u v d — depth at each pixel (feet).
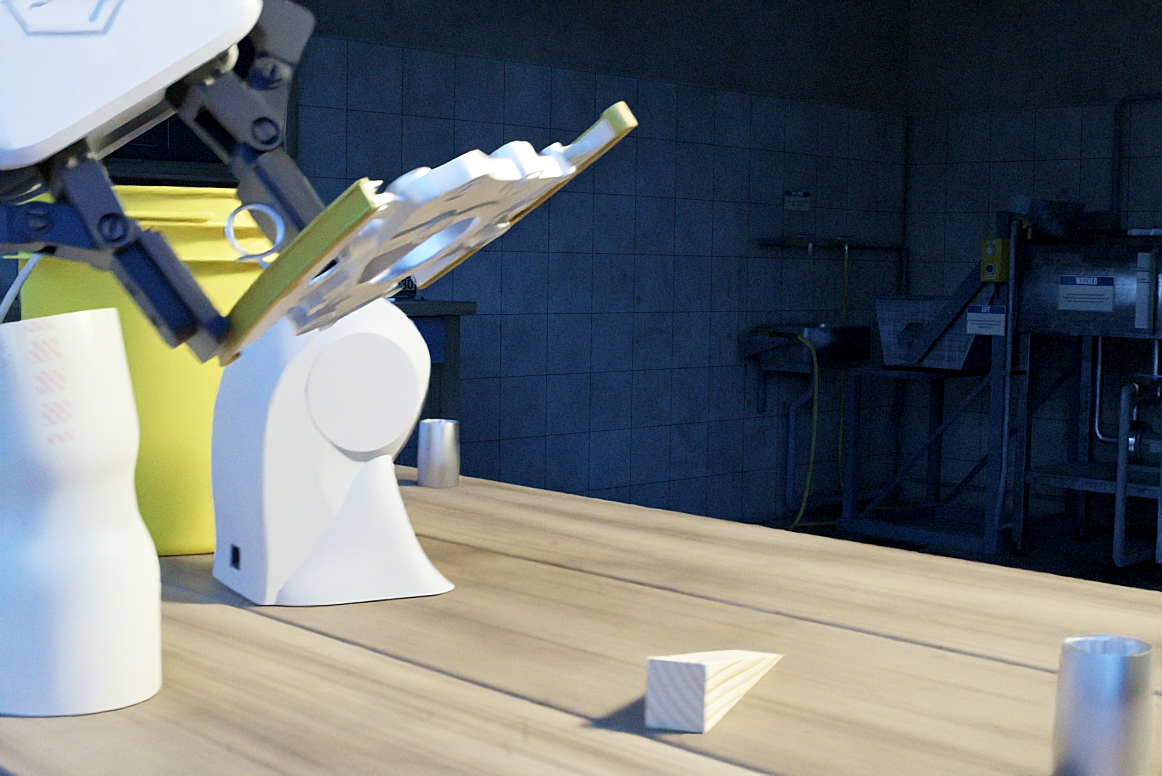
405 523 2.493
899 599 2.526
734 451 19.067
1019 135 19.884
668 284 18.047
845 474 18.866
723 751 1.721
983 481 20.503
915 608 2.460
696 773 1.640
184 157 13.546
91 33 1.470
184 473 2.770
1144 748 1.562
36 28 1.447
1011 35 19.904
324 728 1.775
